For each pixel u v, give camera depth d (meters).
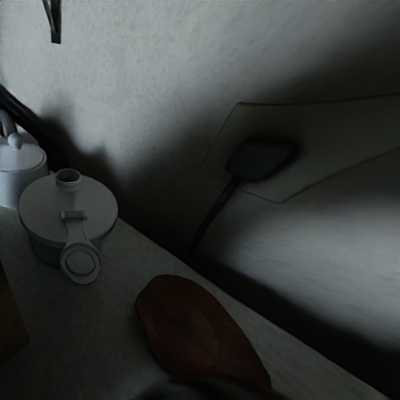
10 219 0.302
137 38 0.265
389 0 0.186
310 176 0.212
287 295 0.279
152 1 0.243
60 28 0.338
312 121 0.200
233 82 0.220
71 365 0.182
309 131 0.202
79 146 0.431
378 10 0.187
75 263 0.179
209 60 0.226
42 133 0.445
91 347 0.193
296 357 0.209
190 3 0.224
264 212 0.249
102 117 0.359
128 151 0.350
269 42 0.203
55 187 0.252
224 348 0.199
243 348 0.198
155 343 0.194
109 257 0.265
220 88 0.228
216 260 0.318
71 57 0.350
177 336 0.202
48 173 0.328
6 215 0.308
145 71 0.275
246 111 0.216
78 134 0.418
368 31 0.189
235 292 0.319
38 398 0.168
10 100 0.497
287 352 0.210
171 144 0.293
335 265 0.243
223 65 0.220
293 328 0.297
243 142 0.212
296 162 0.212
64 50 0.354
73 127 0.420
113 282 0.241
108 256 0.266
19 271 0.245
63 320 0.209
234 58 0.215
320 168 0.208
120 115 0.332
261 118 0.212
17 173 0.285
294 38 0.198
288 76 0.203
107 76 0.319
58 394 0.169
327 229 0.231
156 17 0.244
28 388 0.171
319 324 0.279
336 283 0.251
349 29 0.191
